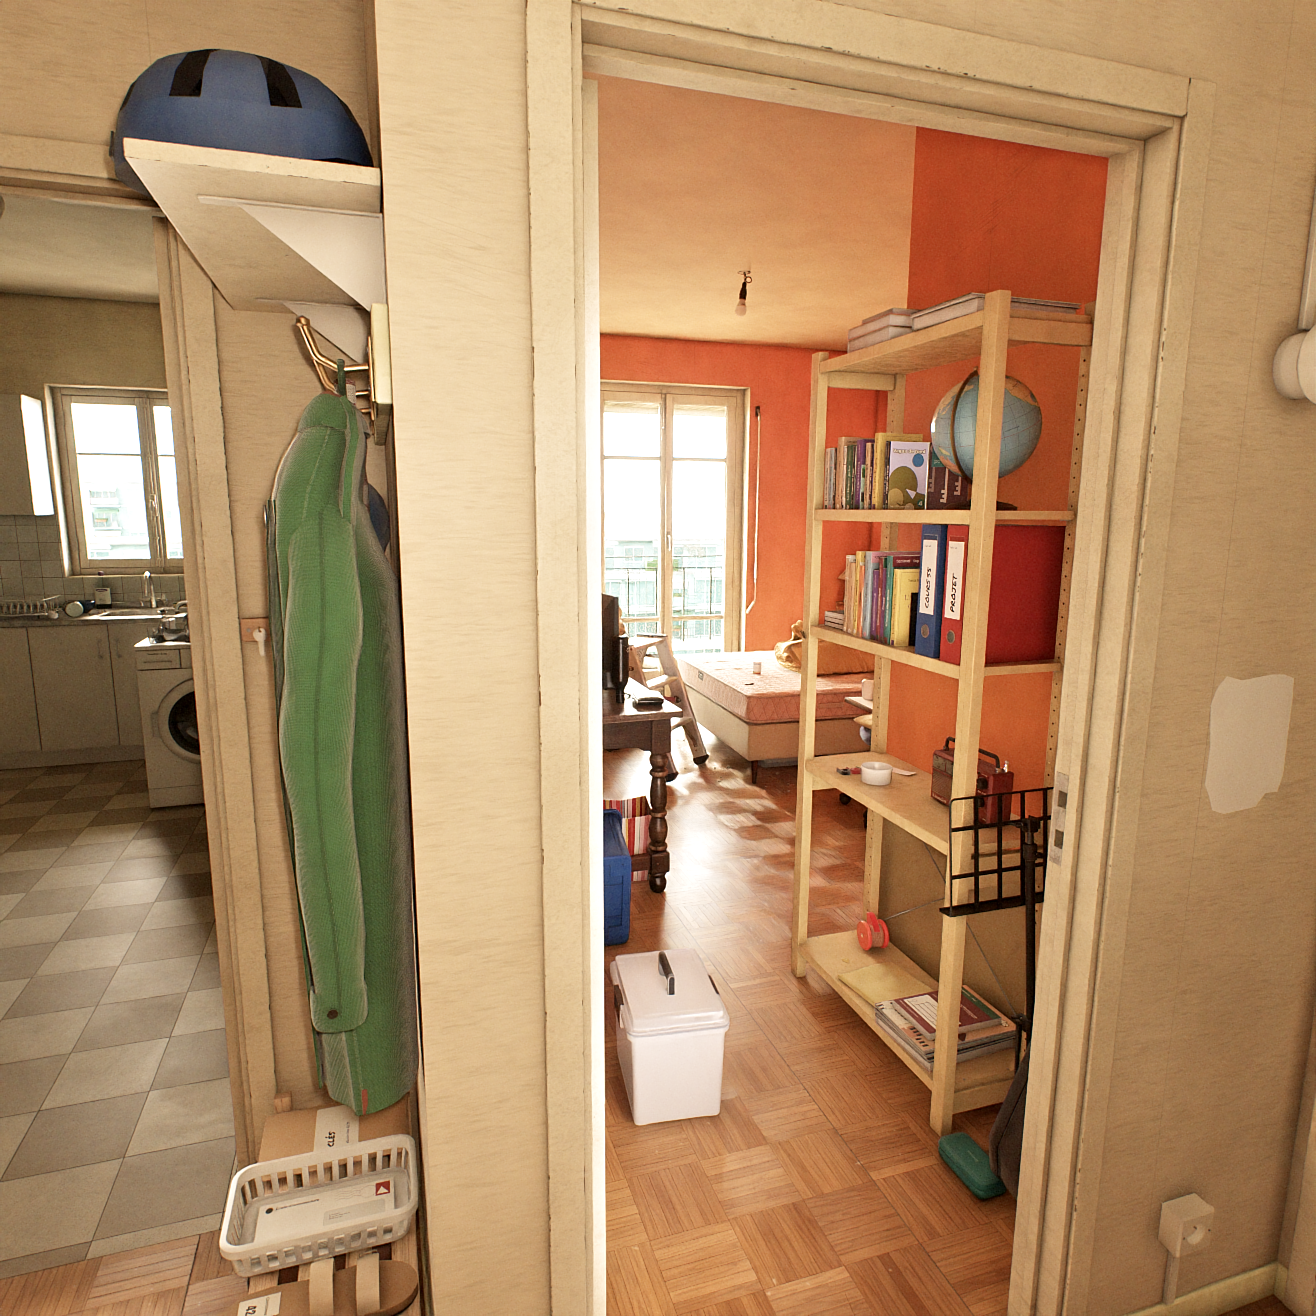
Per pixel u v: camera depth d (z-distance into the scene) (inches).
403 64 35.20
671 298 202.85
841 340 252.15
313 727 36.56
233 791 65.13
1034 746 89.83
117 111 56.37
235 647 63.52
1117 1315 62.49
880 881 116.79
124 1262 69.77
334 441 38.49
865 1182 78.51
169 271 62.82
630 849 139.92
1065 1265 59.73
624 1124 85.71
